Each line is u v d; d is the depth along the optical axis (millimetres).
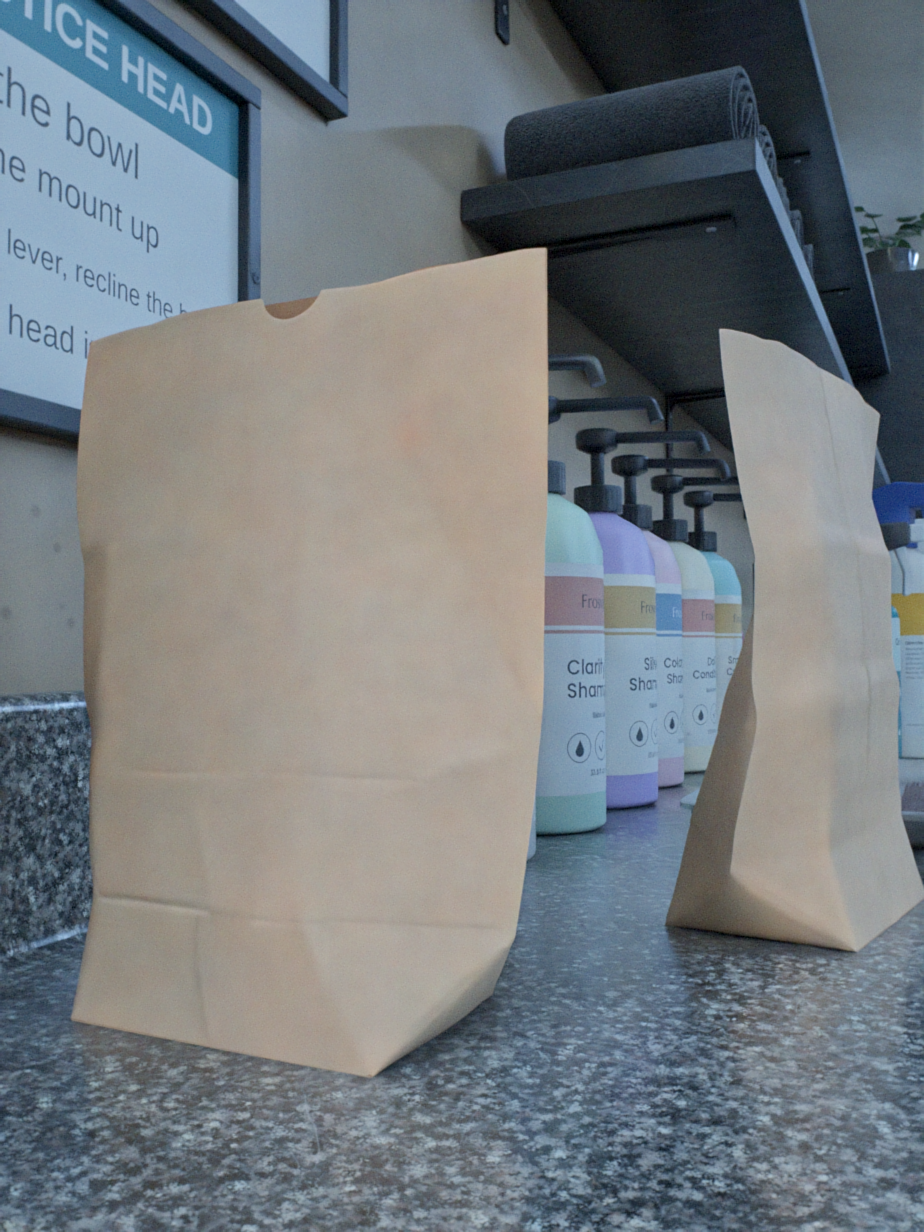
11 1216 223
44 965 408
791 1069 300
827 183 1513
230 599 355
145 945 340
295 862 317
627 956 416
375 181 745
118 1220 222
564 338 1105
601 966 403
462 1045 323
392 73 771
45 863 432
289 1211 226
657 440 823
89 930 357
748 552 2070
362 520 353
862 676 457
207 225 563
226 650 350
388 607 344
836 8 3211
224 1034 321
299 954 311
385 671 336
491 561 347
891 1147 251
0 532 444
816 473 448
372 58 744
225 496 368
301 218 658
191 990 329
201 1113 275
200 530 369
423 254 811
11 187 443
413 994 310
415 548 352
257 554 355
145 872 346
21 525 455
